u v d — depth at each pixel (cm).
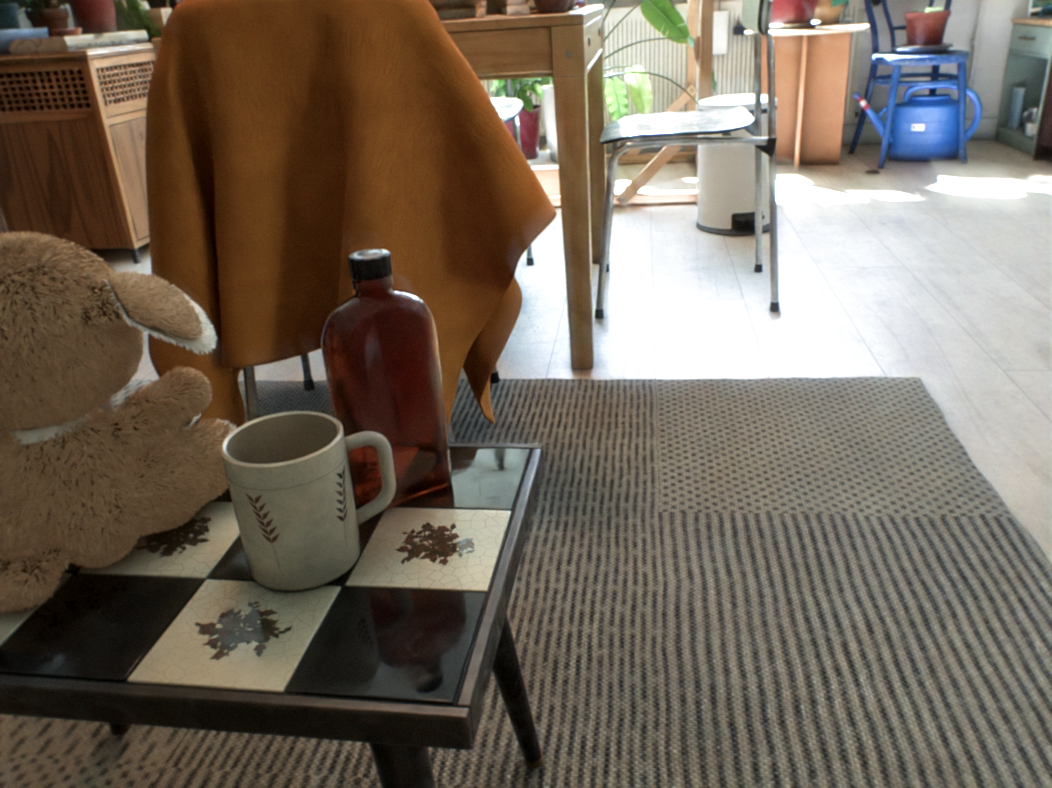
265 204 133.2
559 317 232.5
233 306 136.4
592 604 121.6
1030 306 219.7
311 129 132.9
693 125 221.2
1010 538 130.0
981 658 107.7
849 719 100.1
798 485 147.1
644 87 368.9
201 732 104.0
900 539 131.3
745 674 107.5
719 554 130.5
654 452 160.4
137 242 308.3
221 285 136.7
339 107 128.6
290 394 194.5
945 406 171.9
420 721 51.8
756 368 194.2
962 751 95.0
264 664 56.3
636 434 167.4
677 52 428.1
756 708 102.4
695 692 105.3
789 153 404.6
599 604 121.5
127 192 302.5
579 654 112.5
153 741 103.1
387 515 71.9
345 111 127.0
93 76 283.7
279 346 141.1
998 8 414.2
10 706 56.8
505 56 173.7
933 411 169.0
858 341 205.2
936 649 109.6
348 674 55.0
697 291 245.7
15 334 58.3
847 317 220.0
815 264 262.5
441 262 141.3
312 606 61.5
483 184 132.8
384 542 68.3
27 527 64.2
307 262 141.2
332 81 127.1
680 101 416.5
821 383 183.6
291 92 129.4
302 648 57.5
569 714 103.2
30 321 58.6
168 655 57.6
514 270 137.1
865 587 121.5
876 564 126.1
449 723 51.6
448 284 143.3
